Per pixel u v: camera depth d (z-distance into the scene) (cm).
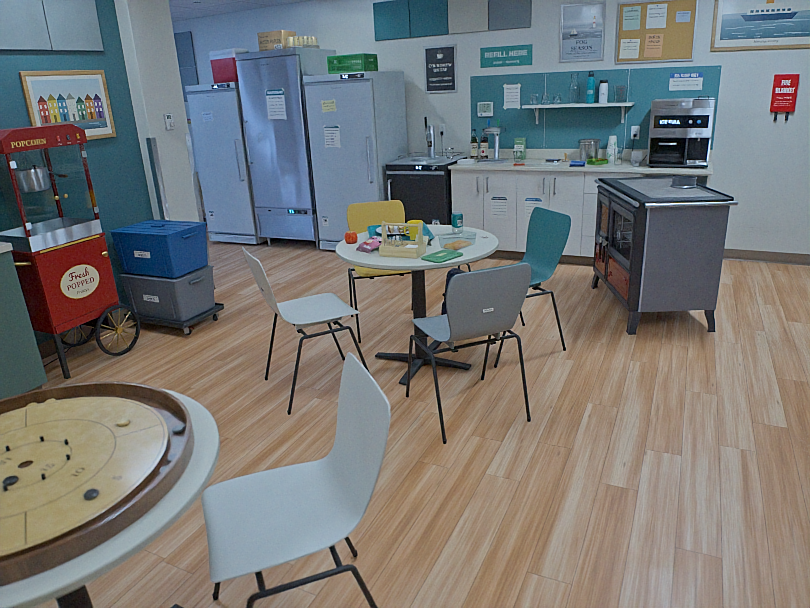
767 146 474.1
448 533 215.8
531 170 503.2
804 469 237.1
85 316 359.4
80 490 125.6
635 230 354.2
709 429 269.3
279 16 624.9
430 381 329.3
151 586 197.3
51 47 364.5
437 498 234.8
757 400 290.6
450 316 252.1
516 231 530.2
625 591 185.8
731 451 252.3
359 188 564.0
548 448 263.0
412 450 267.2
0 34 334.5
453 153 594.0
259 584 144.8
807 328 368.8
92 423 152.5
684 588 185.2
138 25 408.9
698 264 357.8
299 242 653.8
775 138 469.6
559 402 300.3
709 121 438.9
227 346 389.8
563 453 258.7
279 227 623.2
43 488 126.7
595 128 527.7
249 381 340.2
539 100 540.4
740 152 484.2
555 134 544.7
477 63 553.3
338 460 176.9
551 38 517.8
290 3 613.7
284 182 599.3
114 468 132.9
